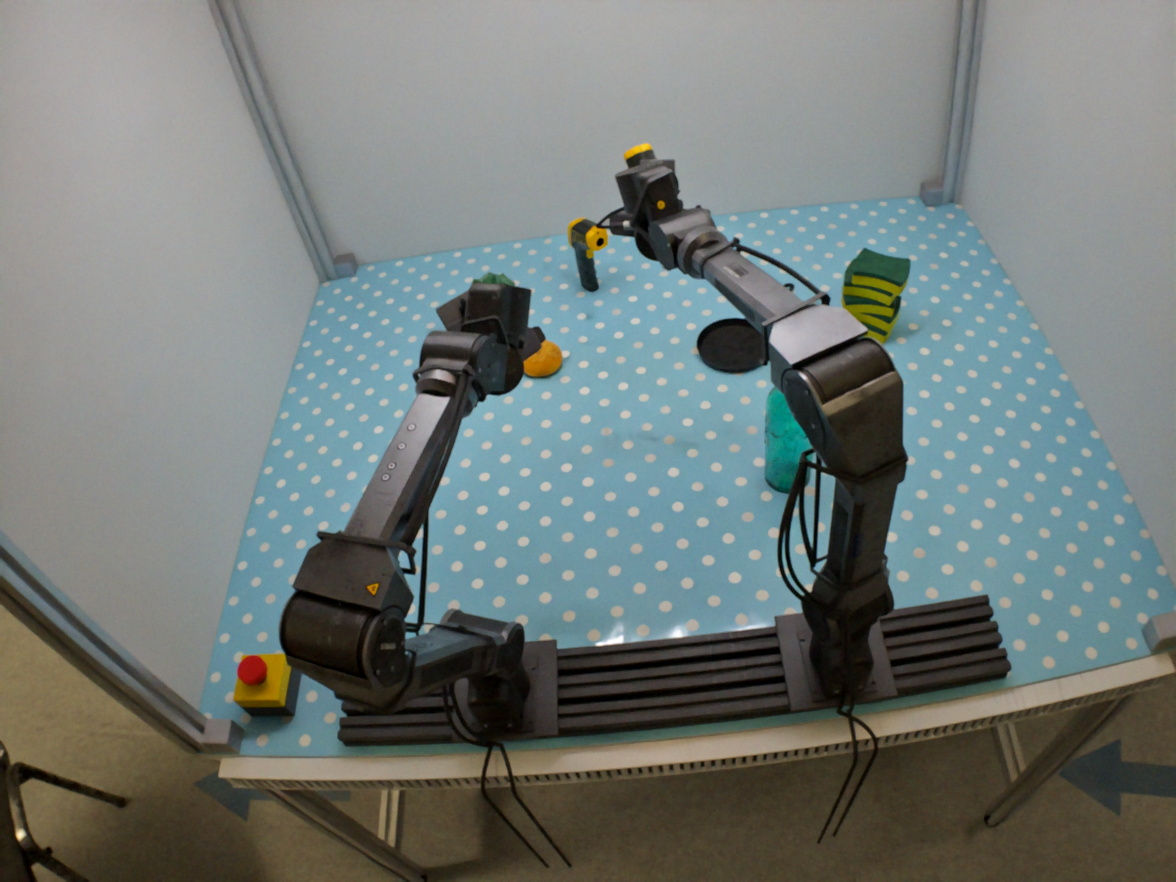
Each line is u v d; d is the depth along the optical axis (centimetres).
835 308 69.0
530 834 169.6
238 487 122.6
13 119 74.1
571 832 168.8
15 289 74.9
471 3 128.4
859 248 149.1
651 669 95.0
